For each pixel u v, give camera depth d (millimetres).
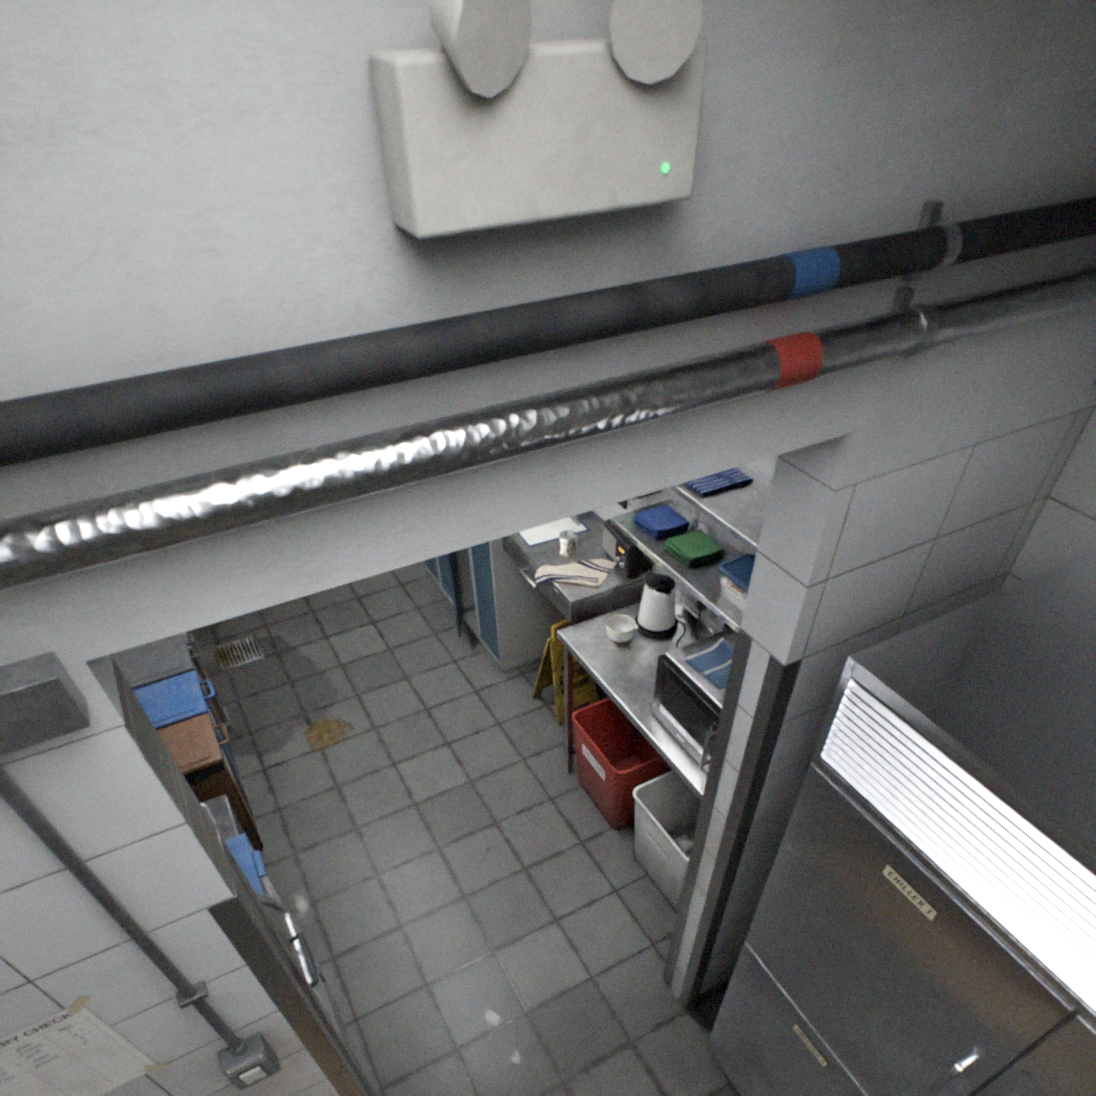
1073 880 1064
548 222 755
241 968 1316
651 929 3117
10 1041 1148
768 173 835
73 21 517
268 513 740
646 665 2918
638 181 705
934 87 866
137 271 622
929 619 1734
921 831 1307
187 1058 1418
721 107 764
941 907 1317
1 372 621
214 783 2999
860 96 829
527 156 646
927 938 1379
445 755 3815
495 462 844
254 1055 1446
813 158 850
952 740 1160
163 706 3125
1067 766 1114
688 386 889
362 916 3177
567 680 3248
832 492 1264
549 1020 2856
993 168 982
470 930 3125
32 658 783
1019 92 926
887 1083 1679
